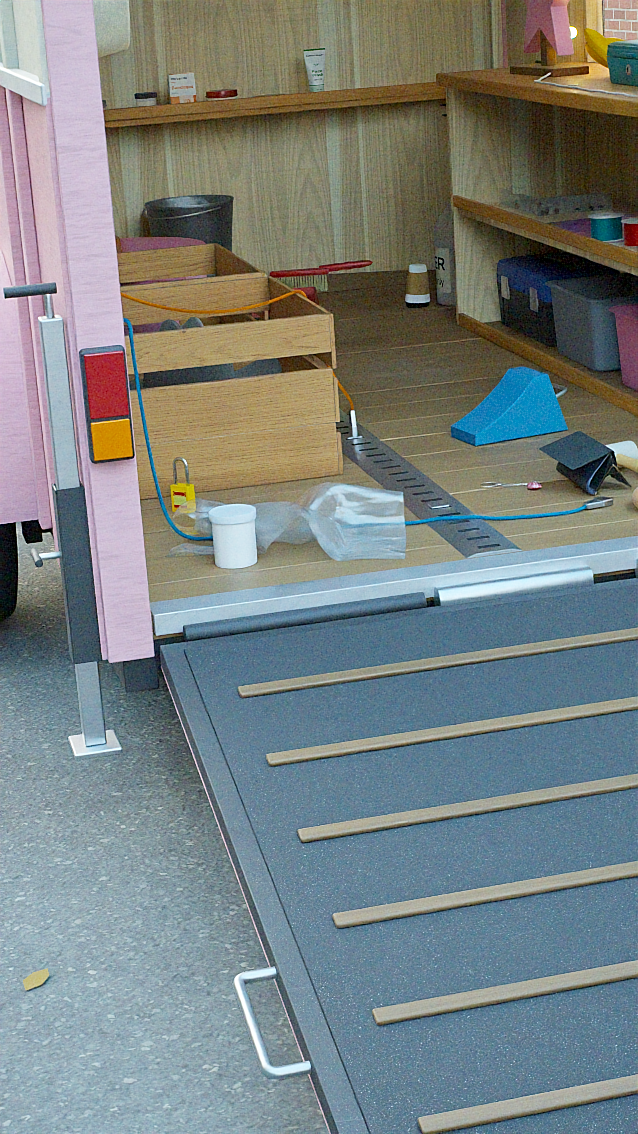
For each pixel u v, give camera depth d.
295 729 2.729
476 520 3.298
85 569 2.916
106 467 2.864
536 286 4.666
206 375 3.709
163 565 3.191
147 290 3.977
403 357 4.658
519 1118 2.095
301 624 2.977
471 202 4.767
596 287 4.575
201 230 5.460
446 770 2.641
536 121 4.903
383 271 5.885
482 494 3.473
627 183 4.722
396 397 4.255
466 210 4.813
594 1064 2.163
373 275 5.826
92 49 2.710
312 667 2.865
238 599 2.989
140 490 3.578
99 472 2.864
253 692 2.797
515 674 2.843
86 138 2.738
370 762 2.659
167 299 3.991
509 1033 2.206
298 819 2.551
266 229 5.854
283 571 3.116
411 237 5.852
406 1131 2.081
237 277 4.081
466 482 3.551
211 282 4.011
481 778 2.624
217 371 3.723
